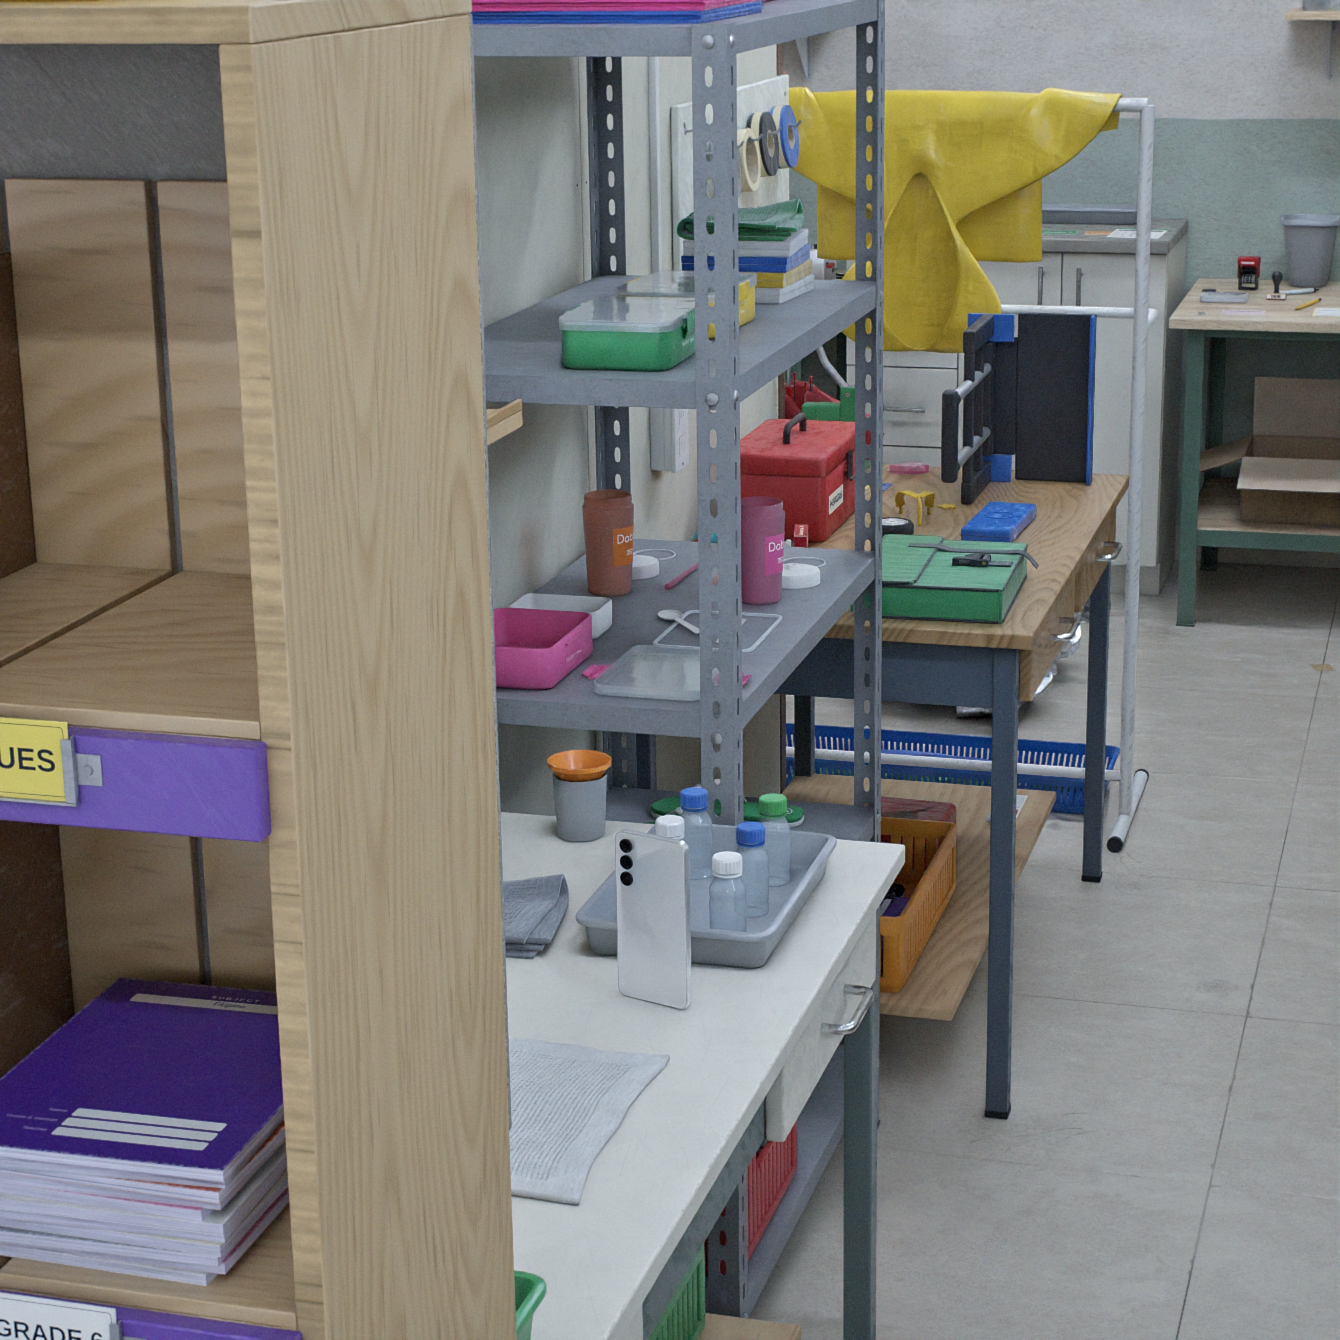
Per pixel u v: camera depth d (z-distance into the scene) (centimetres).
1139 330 490.4
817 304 341.9
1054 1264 354.6
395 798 126.5
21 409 141.1
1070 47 690.3
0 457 139.3
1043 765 519.4
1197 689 604.4
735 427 292.3
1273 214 687.5
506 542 348.7
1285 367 697.0
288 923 117.2
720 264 285.6
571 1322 196.5
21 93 137.1
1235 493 685.7
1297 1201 370.4
